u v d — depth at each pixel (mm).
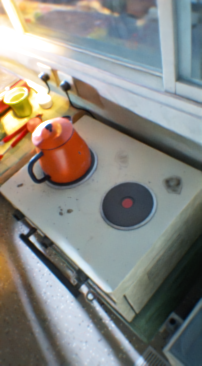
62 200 829
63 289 1549
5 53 1264
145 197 757
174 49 615
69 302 1500
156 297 943
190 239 947
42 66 1073
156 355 1264
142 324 949
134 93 807
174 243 818
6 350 1429
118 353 1307
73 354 1349
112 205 767
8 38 1155
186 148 807
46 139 770
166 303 1078
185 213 761
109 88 870
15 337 1458
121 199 772
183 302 1370
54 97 1138
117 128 1013
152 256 734
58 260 1658
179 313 1346
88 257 703
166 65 662
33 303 1544
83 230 752
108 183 825
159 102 759
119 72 833
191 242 979
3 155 980
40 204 840
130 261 671
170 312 1253
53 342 1402
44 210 823
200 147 760
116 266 672
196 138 746
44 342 1412
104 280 660
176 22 575
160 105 754
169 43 611
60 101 1112
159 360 1249
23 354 1399
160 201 748
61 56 956
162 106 751
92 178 851
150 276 805
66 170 810
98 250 707
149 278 804
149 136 900
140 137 943
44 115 1083
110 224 738
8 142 1037
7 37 1184
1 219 1943
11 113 1143
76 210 796
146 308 930
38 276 1629
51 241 798
